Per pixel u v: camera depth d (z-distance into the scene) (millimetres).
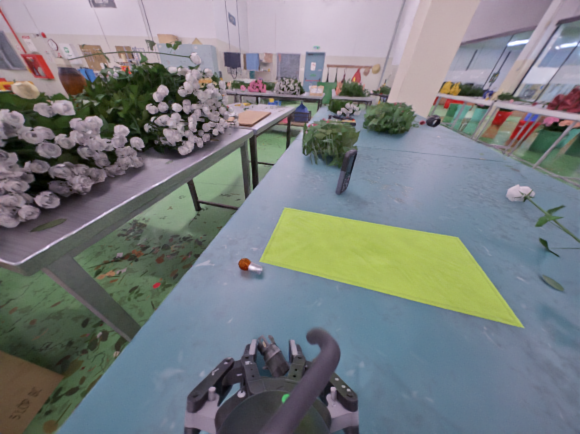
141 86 784
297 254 374
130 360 229
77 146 541
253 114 1488
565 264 378
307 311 284
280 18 8645
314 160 808
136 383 212
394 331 266
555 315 292
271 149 3392
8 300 1054
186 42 6178
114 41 6372
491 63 11369
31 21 6294
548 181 710
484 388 219
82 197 479
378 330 266
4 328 941
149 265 1275
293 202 531
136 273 1222
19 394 662
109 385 210
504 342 259
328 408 143
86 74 5158
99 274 1207
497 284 334
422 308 294
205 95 802
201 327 261
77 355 862
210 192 2088
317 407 136
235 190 2143
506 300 310
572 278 350
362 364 234
